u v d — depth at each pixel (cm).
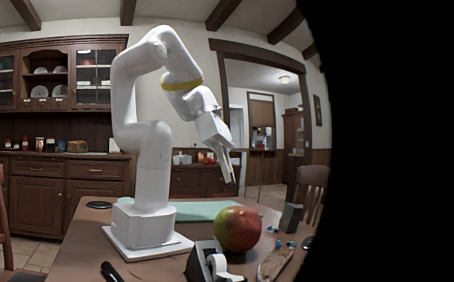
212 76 204.2
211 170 165.2
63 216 195.5
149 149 44.5
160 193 43.3
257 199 283.6
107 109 212.6
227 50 196.6
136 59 47.4
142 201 45.1
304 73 149.5
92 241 48.8
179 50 47.0
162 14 212.6
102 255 41.5
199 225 52.6
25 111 222.9
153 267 34.7
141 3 199.6
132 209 46.3
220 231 33.4
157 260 37.1
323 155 125.8
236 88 422.2
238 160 435.3
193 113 54.7
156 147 43.6
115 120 56.4
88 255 41.7
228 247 32.2
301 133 279.8
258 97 401.4
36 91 254.1
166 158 43.6
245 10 151.5
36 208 200.3
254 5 134.3
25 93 245.2
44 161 201.9
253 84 372.9
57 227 194.4
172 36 46.0
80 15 239.3
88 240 49.4
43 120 251.8
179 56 47.6
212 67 204.1
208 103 49.9
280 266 17.2
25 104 219.8
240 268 26.2
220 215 34.6
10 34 270.0
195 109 53.5
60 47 217.0
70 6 221.6
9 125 262.4
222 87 199.7
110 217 66.5
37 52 233.9
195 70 48.3
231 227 31.5
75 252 43.3
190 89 51.5
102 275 33.8
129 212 44.2
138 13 220.0
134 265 36.3
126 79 54.9
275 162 379.0
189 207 69.5
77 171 192.4
